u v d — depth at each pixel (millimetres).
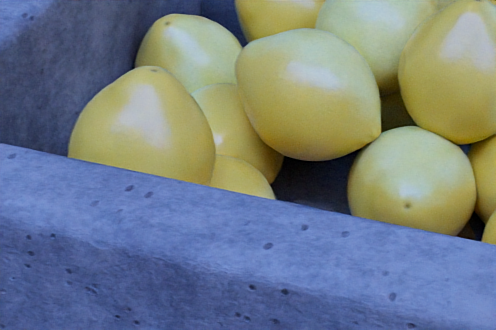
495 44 500
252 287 345
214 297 353
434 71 503
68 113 547
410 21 540
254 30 619
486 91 499
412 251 345
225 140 532
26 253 375
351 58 511
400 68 528
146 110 440
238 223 359
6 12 495
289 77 503
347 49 515
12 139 501
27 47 498
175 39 577
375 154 517
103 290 370
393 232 353
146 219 361
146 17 613
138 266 359
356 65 511
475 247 346
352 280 335
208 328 362
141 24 608
